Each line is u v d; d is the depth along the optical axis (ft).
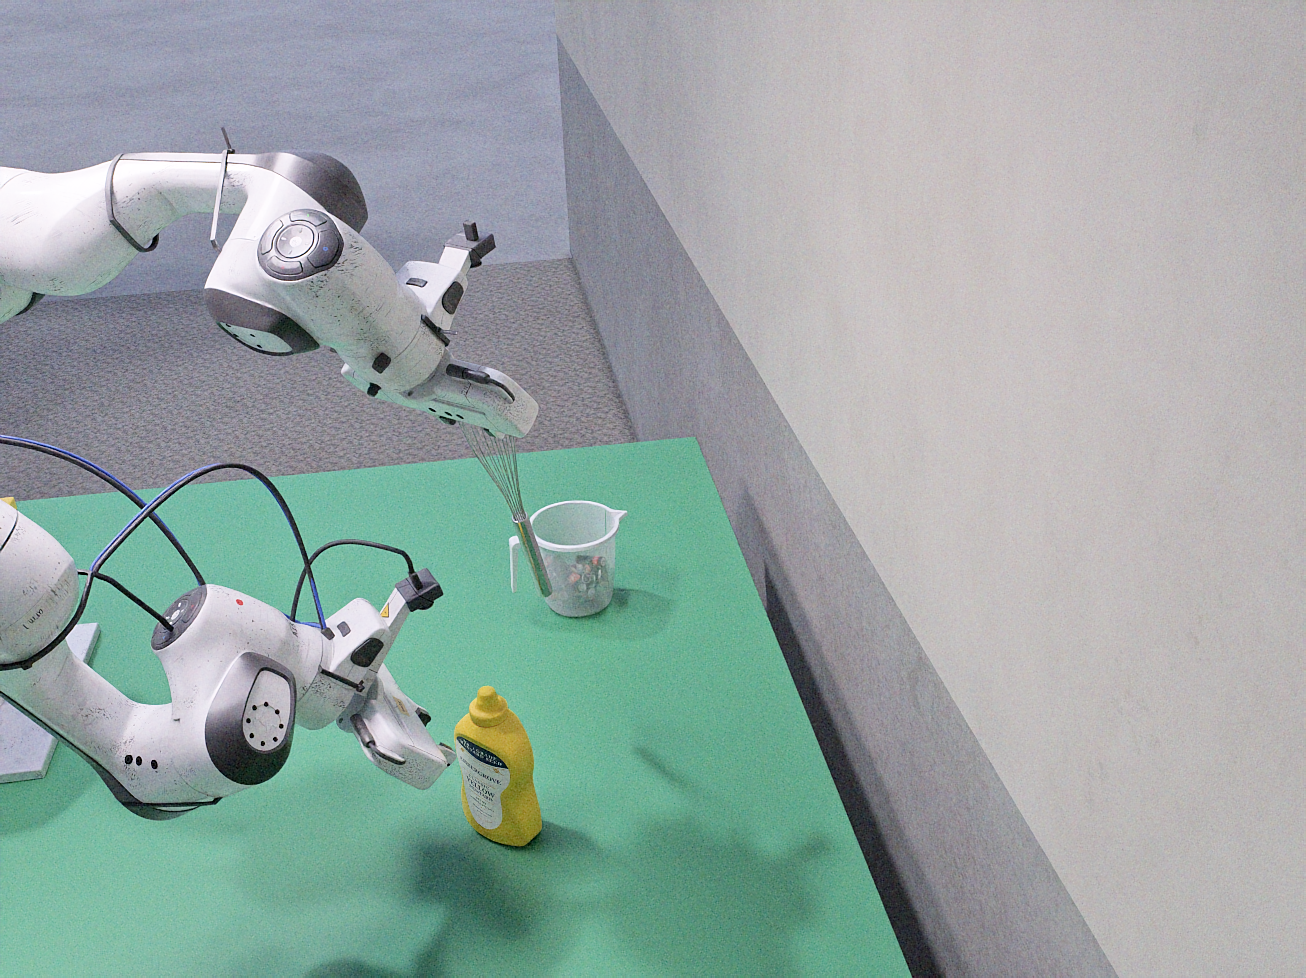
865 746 5.812
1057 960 3.948
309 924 4.278
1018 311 3.720
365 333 3.505
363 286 3.409
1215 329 2.756
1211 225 2.729
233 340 15.424
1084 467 3.420
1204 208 2.747
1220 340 2.742
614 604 5.864
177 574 6.187
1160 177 2.904
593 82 13.151
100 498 6.866
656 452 7.152
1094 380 3.313
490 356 14.790
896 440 4.921
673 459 7.074
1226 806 2.916
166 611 3.692
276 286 3.344
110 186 3.741
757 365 7.136
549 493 6.780
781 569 7.096
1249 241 2.605
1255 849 2.820
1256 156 2.552
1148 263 2.993
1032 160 3.526
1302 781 2.625
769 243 6.563
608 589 5.753
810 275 5.867
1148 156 2.944
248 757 3.496
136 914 4.336
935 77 4.146
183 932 4.263
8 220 3.711
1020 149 3.592
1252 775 2.800
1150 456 3.079
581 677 5.400
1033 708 3.921
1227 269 2.689
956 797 4.690
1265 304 2.575
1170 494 3.008
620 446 7.227
